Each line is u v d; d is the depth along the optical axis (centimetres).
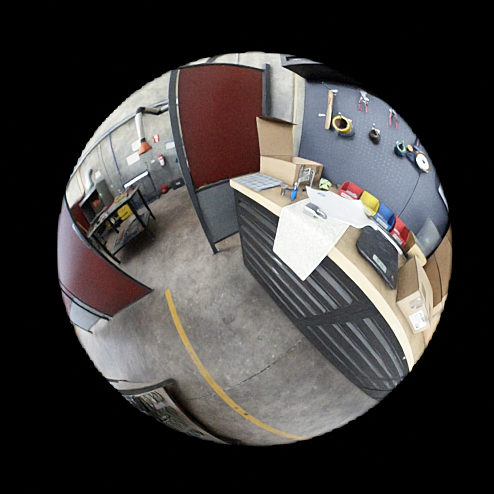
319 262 30.6
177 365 55.5
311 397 35.1
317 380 48.0
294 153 67.5
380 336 16.3
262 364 65.5
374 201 38.4
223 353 71.1
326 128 32.2
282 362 65.8
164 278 112.7
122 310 70.1
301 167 40.2
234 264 127.4
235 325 88.1
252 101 37.9
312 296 46.8
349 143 31.4
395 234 26.3
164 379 39.2
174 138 36.6
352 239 26.5
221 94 25.5
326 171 55.6
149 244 147.2
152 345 61.6
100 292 39.3
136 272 113.5
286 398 39.5
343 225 29.7
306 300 51.1
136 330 65.7
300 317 67.6
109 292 50.1
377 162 24.9
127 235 127.7
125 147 93.3
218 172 75.0
